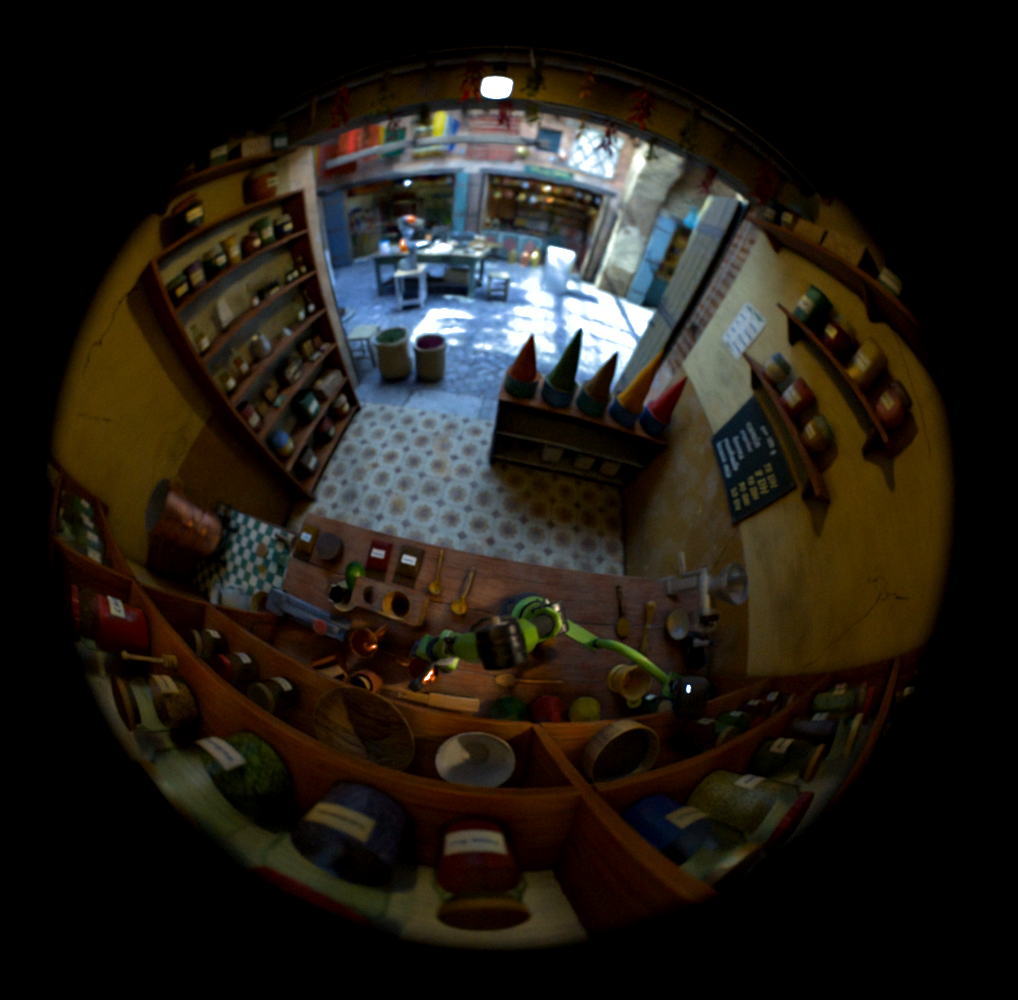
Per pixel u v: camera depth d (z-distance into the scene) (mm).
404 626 743
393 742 318
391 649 702
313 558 786
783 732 148
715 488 1018
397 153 1821
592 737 367
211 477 849
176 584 542
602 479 1996
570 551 1803
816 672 255
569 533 1863
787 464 584
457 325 2945
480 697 670
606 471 1962
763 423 709
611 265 3884
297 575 748
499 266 4464
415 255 2445
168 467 538
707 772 147
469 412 2256
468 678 695
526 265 4668
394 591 645
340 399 1813
